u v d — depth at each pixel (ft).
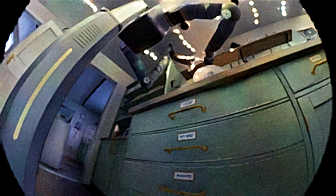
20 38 4.197
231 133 1.042
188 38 5.730
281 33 2.400
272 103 0.857
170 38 5.888
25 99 0.299
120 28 1.092
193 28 5.184
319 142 0.295
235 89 1.258
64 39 0.533
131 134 2.210
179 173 1.155
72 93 12.277
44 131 0.403
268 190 0.495
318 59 0.434
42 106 0.393
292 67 0.769
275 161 0.594
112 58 7.435
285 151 0.566
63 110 18.853
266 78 1.009
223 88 1.389
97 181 3.775
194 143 1.267
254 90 1.071
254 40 3.316
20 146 0.221
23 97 0.288
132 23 1.625
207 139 1.190
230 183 0.771
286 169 0.476
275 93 0.865
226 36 1.432
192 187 0.972
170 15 1.904
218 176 0.885
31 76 0.338
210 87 1.513
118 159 3.643
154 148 1.615
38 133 0.352
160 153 1.497
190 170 1.105
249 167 0.741
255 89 1.066
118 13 1.126
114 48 6.719
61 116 19.516
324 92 0.352
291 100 0.697
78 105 14.586
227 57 4.143
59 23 4.359
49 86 0.445
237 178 0.757
